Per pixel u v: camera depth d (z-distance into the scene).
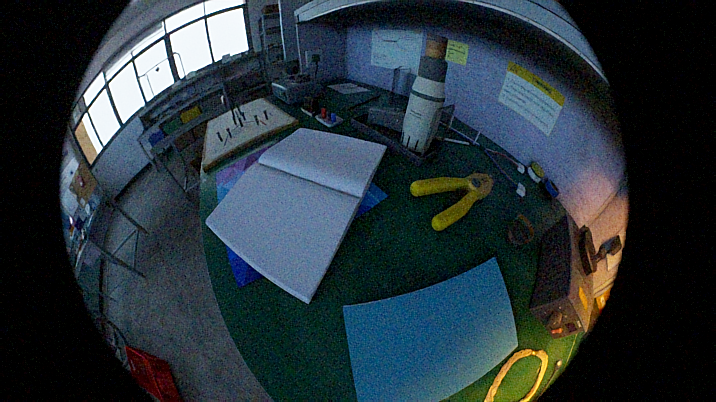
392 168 0.275
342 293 0.150
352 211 0.200
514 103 0.249
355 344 0.106
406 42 0.416
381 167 0.277
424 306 0.125
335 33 0.565
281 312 0.133
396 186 0.248
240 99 2.642
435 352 0.089
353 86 0.652
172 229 0.970
